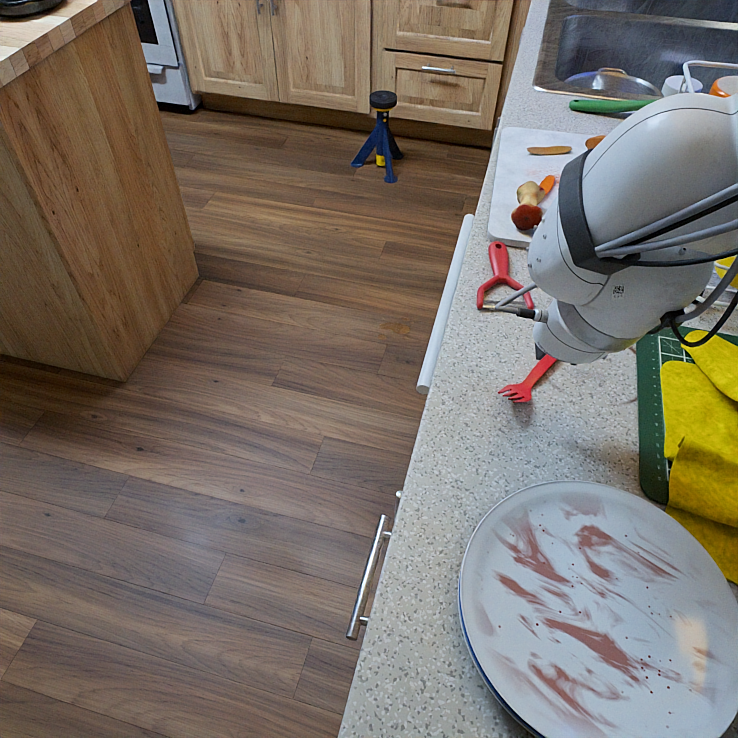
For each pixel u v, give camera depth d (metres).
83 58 1.375
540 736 0.399
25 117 1.249
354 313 2.012
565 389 0.627
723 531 0.520
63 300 1.586
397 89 2.544
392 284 2.108
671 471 0.550
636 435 0.590
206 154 2.672
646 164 0.323
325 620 1.359
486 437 0.587
